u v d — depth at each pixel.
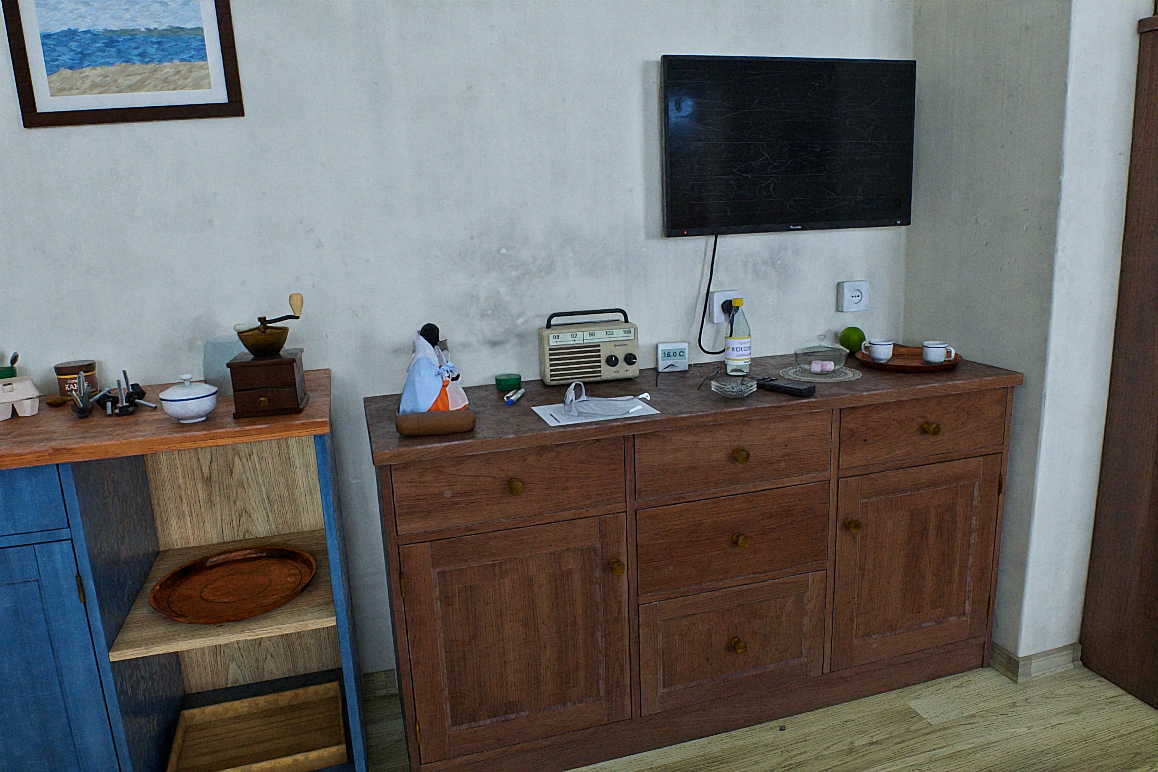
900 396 1.795
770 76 1.979
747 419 1.695
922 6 2.109
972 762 1.726
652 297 2.097
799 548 1.821
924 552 1.933
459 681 1.649
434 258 1.918
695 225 2.001
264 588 1.635
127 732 1.460
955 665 2.045
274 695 1.852
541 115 1.922
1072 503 1.954
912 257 2.257
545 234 1.983
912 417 1.839
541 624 1.675
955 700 1.946
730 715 1.868
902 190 2.151
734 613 1.812
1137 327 1.821
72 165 1.665
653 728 1.813
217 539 1.886
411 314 1.929
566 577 1.669
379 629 2.066
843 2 2.086
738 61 1.948
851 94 2.052
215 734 1.765
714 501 1.731
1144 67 1.733
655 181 2.036
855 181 2.105
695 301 2.135
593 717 1.754
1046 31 1.748
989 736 1.807
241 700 1.831
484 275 1.960
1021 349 1.917
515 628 1.659
